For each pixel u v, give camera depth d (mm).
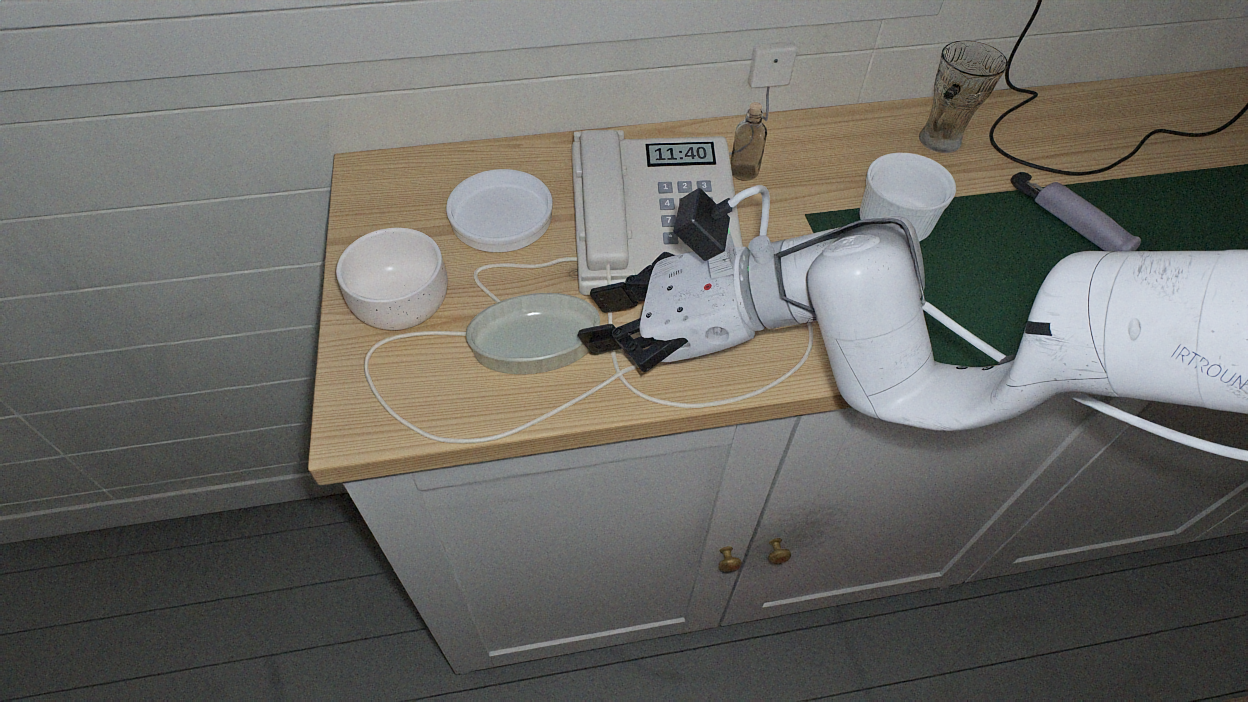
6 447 1362
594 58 960
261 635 1490
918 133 1044
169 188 1000
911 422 546
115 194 992
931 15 997
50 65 836
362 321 823
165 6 809
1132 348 398
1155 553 1625
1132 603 1558
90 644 1475
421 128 996
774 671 1465
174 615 1511
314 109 947
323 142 986
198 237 1071
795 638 1504
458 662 1319
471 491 859
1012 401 471
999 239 914
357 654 1471
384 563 1584
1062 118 1071
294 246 1115
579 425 747
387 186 959
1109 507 1306
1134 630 1524
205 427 1420
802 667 1470
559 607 1213
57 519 1558
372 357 794
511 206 932
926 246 905
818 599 1404
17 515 1529
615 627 1346
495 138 1022
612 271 824
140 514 1599
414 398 763
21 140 911
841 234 613
